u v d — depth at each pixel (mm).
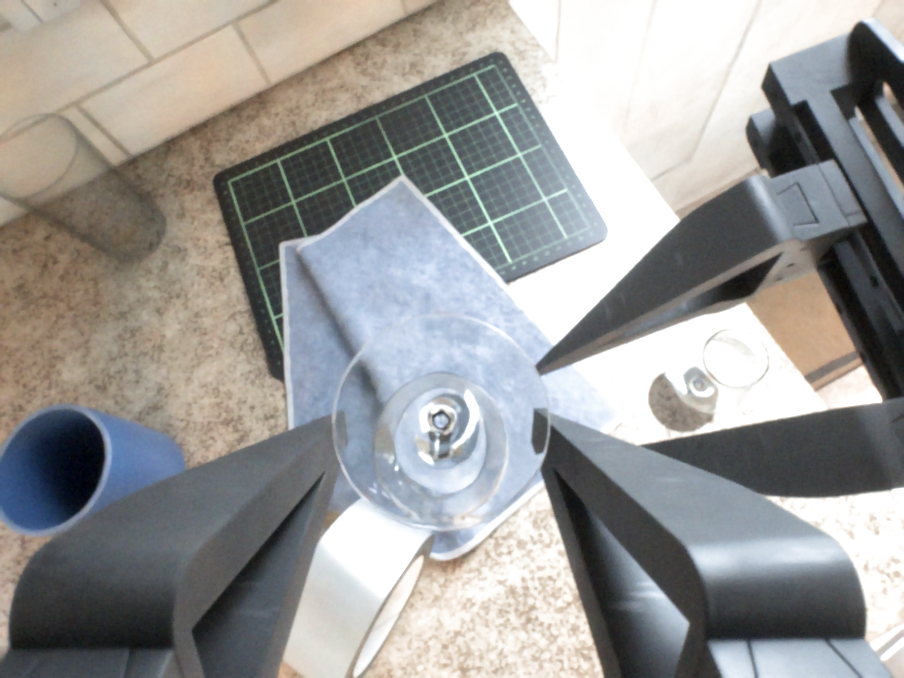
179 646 68
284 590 105
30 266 538
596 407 422
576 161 494
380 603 305
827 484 128
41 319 518
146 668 65
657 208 470
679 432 412
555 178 487
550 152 496
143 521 78
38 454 400
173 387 478
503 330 452
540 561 398
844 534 378
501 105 519
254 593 105
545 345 444
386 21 563
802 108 158
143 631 66
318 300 479
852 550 374
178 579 67
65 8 419
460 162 505
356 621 302
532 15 635
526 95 518
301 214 511
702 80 967
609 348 181
